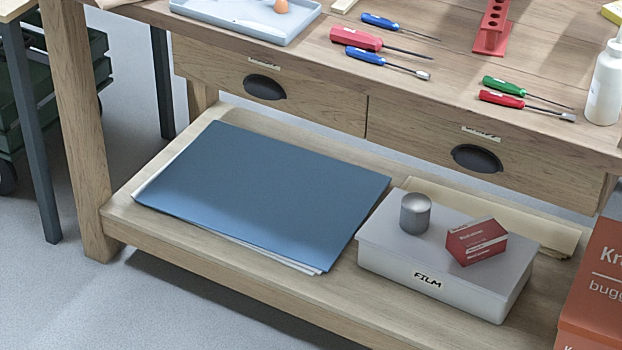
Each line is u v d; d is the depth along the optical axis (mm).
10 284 2594
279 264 2385
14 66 2338
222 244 2437
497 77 1781
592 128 1665
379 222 2352
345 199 2548
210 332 2475
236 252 2416
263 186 2584
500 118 1683
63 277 2616
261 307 2543
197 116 2919
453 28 1912
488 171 1782
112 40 3538
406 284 2325
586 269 2157
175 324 2494
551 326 2242
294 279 2347
